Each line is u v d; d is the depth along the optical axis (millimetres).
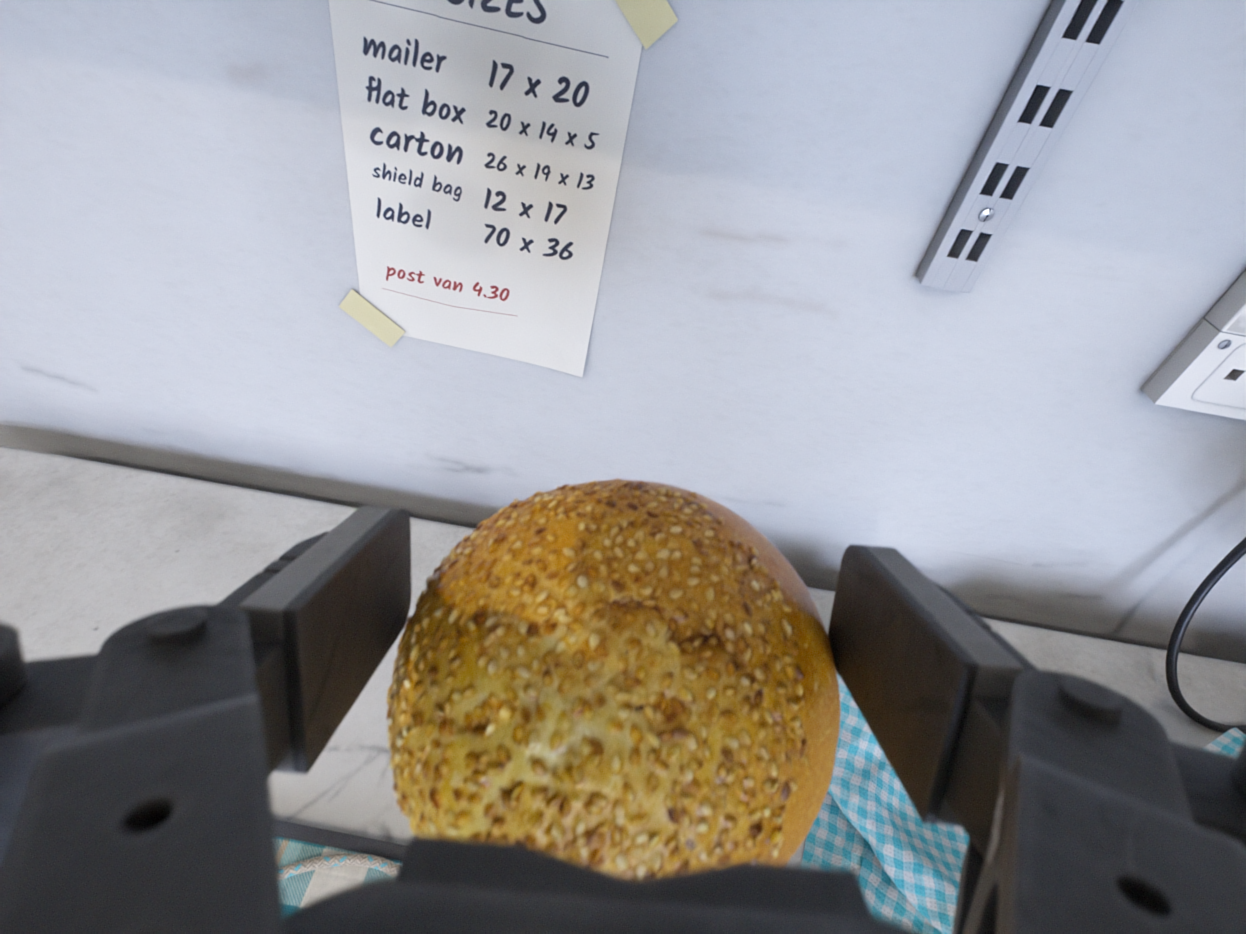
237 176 346
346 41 295
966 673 68
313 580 74
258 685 64
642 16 274
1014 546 468
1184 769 59
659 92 295
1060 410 385
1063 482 422
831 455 429
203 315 411
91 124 336
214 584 408
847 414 405
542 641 85
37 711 55
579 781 77
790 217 326
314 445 481
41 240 387
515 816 78
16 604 379
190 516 446
